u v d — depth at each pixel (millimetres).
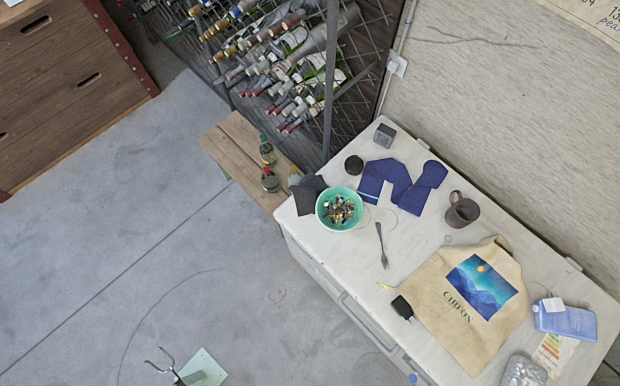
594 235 1085
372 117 1592
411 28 1064
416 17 1021
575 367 984
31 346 1788
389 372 1742
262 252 1976
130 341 1797
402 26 1085
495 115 1051
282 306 1863
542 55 823
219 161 1699
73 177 2156
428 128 1341
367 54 1178
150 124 2305
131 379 1730
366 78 1332
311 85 1403
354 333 1812
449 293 1058
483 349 997
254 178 1664
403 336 1016
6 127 1813
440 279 1069
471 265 1065
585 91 806
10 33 1545
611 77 745
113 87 2111
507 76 931
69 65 1827
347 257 1105
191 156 2213
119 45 1948
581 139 894
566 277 1081
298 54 1047
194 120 2318
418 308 1032
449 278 1069
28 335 1808
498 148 1134
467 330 1009
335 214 1132
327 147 1423
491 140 1133
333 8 790
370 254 1108
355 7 1083
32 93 1788
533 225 1268
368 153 1249
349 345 1790
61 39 1714
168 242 1998
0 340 1799
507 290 1018
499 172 1208
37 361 1761
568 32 748
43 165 2127
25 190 2123
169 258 1963
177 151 2227
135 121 2315
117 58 2000
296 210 1166
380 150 1254
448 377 975
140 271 1935
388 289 1067
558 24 752
